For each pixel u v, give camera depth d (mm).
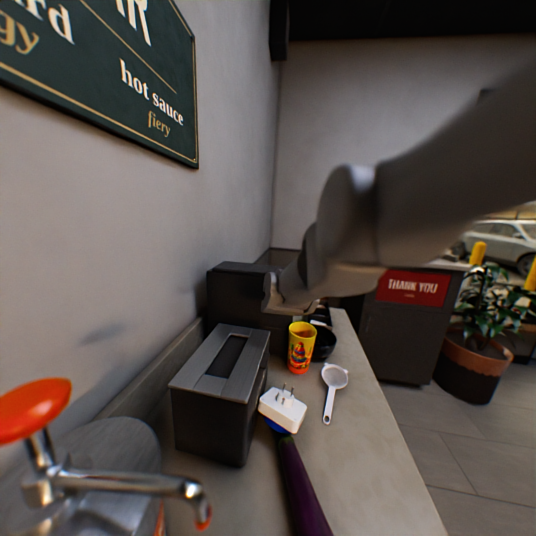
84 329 289
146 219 385
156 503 191
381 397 493
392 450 380
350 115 1684
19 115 204
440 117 1603
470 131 55
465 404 1491
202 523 148
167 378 466
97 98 264
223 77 655
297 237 1990
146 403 403
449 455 1153
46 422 132
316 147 1776
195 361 371
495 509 944
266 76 1242
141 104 333
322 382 526
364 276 153
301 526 259
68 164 251
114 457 191
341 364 595
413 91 1587
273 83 1477
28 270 222
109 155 301
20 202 211
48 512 144
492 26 1391
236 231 938
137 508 164
